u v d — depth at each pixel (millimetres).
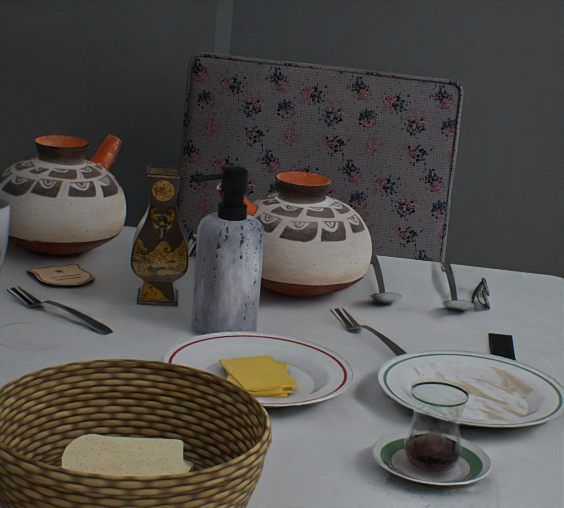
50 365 1464
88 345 1530
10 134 2535
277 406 1398
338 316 1697
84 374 1260
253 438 1198
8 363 1459
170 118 2488
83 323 1596
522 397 1476
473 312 1757
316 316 1690
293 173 1766
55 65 2485
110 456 1160
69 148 1791
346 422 1386
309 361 1502
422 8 2552
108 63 2472
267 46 2609
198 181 1527
